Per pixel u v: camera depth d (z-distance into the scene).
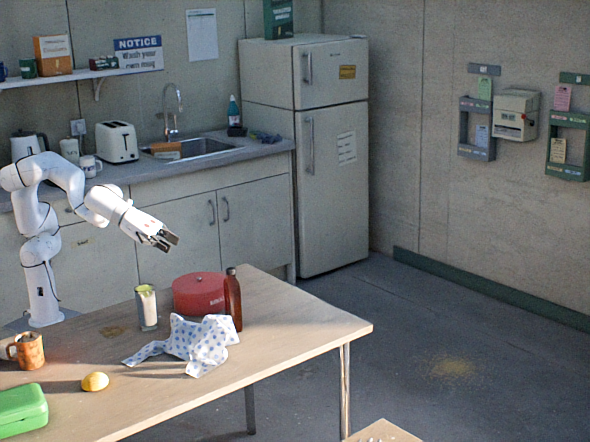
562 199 3.923
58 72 3.898
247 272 2.995
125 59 4.280
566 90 3.700
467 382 3.563
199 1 4.487
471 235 4.471
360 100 4.658
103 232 3.808
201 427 3.290
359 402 3.434
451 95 4.352
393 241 5.023
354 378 3.632
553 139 3.820
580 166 3.797
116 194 2.368
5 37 3.852
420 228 4.795
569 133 3.804
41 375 2.285
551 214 3.997
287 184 4.482
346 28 4.920
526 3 3.831
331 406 3.411
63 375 2.281
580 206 3.848
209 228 4.206
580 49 3.654
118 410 2.089
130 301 2.772
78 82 4.146
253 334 2.491
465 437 3.156
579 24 3.629
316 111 4.425
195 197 4.100
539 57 3.842
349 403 2.626
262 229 4.444
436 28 4.328
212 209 4.189
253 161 4.286
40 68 3.855
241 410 3.405
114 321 2.619
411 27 4.476
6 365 2.351
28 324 2.748
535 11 3.801
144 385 2.210
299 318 2.591
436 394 3.474
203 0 4.502
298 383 3.607
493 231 4.332
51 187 3.640
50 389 2.207
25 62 3.791
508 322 4.131
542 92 3.874
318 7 5.046
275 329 2.520
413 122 4.636
